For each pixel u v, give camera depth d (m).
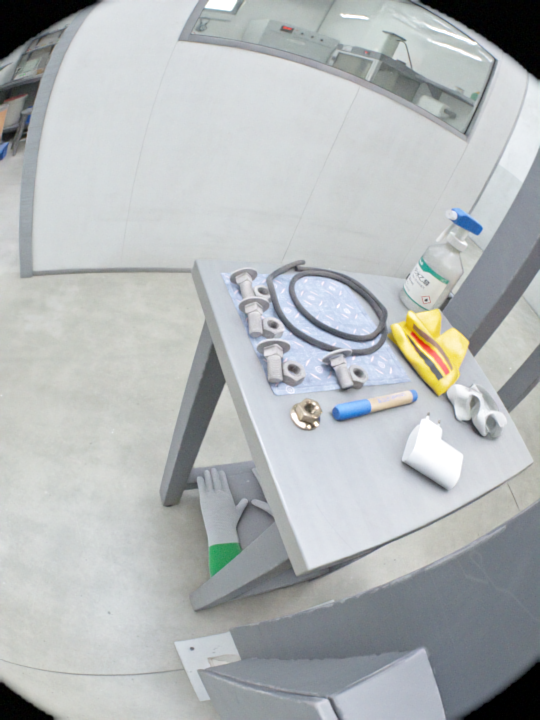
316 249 1.989
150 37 0.850
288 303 0.551
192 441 0.815
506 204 3.555
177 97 1.134
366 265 2.191
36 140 1.031
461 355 0.578
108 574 0.905
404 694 0.121
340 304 0.591
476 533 1.350
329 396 0.459
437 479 0.407
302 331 0.519
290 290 0.560
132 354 1.437
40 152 1.093
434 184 1.805
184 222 1.627
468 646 0.118
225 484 0.987
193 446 0.834
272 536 0.442
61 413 1.181
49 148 1.099
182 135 1.284
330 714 0.110
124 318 1.541
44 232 1.392
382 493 0.390
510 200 3.480
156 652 0.788
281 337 0.499
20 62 1.928
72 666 0.652
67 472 1.061
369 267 2.211
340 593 1.062
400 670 0.133
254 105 1.254
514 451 0.508
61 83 0.876
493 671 0.092
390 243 2.098
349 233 1.959
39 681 0.541
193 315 1.674
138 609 0.864
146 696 0.665
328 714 0.110
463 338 0.596
